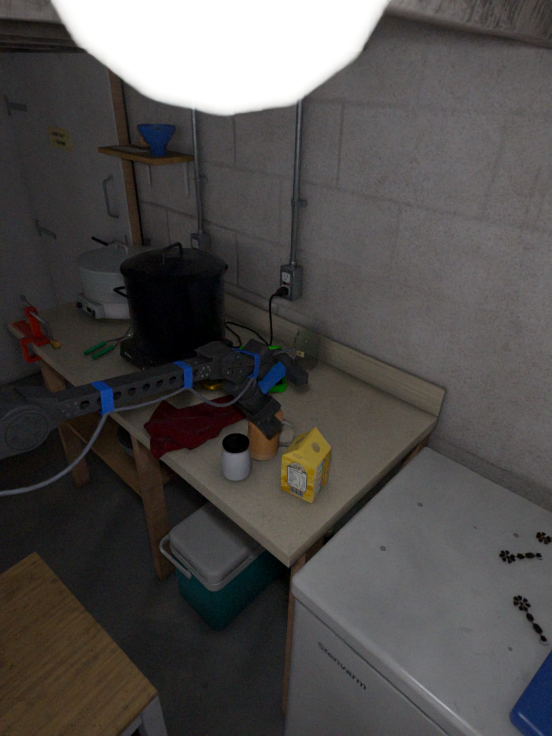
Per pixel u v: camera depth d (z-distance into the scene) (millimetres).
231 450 1010
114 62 1655
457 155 1007
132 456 1665
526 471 1175
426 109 1016
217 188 1571
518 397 1117
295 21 63
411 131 1056
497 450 1209
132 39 65
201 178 1584
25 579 968
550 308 994
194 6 59
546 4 619
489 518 1030
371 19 1025
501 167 957
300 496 1017
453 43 934
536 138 897
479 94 936
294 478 1000
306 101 1212
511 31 580
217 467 1095
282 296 1478
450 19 479
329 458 1025
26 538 1935
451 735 723
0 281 2619
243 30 62
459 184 1027
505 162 949
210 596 1520
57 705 779
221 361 895
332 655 901
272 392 1361
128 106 1739
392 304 1263
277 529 951
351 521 1013
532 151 910
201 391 1354
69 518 2027
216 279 1310
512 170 946
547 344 1025
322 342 1483
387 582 891
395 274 1222
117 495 2145
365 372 1405
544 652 791
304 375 997
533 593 882
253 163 1418
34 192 2468
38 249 2703
